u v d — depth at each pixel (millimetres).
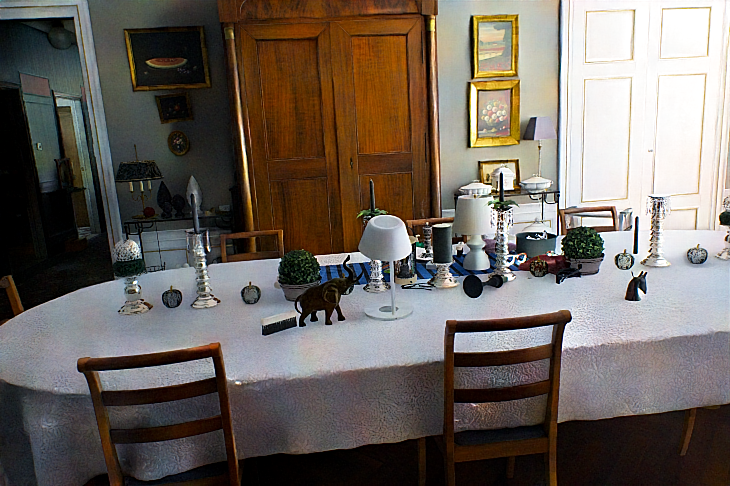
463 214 2484
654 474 2142
